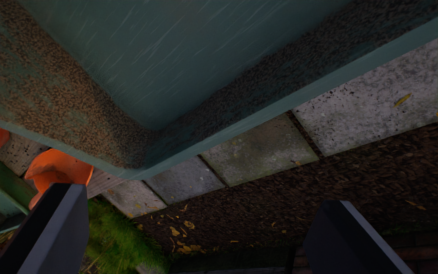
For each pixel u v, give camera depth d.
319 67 0.213
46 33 0.364
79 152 0.361
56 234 0.057
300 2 0.240
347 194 1.451
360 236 0.071
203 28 0.286
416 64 0.986
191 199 2.012
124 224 2.562
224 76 0.311
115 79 0.375
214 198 1.903
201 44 0.298
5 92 0.321
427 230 1.404
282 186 1.595
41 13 0.354
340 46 0.207
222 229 2.098
